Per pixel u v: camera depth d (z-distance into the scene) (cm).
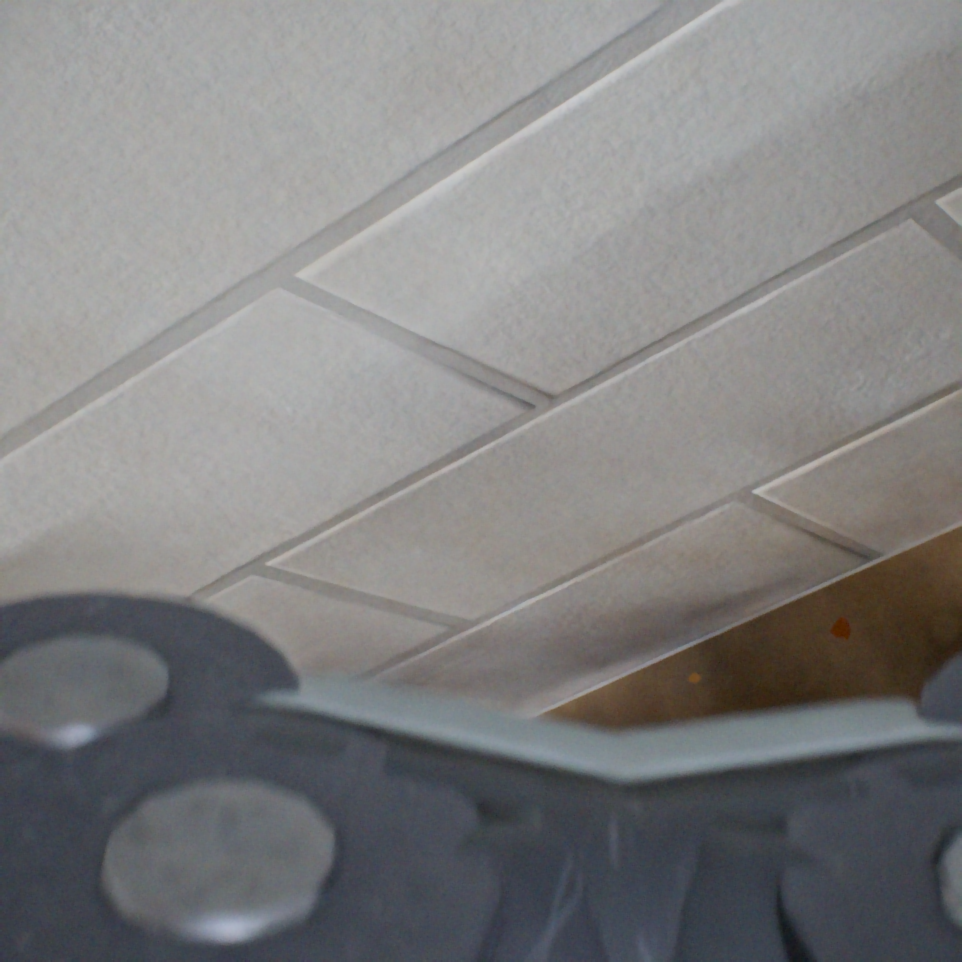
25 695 6.5
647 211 76.8
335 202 70.9
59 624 7.0
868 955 5.4
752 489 108.3
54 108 61.9
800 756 6.4
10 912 5.4
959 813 6.1
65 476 85.7
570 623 121.6
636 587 118.4
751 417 98.5
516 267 78.3
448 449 92.9
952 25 70.1
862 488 111.9
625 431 96.3
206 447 86.4
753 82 70.3
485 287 79.2
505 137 69.9
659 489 104.4
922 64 72.0
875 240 84.2
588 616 121.2
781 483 108.0
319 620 110.3
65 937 5.3
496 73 66.0
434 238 74.7
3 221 66.9
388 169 69.8
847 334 92.3
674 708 131.8
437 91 66.1
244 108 64.3
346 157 68.4
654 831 5.9
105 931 5.3
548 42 65.1
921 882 5.8
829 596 126.7
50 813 5.8
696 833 5.9
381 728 6.4
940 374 99.4
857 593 125.6
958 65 72.7
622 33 65.7
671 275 82.2
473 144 69.8
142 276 72.3
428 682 125.5
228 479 90.0
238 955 5.2
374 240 73.7
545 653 125.9
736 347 90.6
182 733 6.3
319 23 61.2
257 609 106.3
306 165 68.2
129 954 5.2
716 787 6.2
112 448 84.3
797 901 5.6
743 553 117.4
